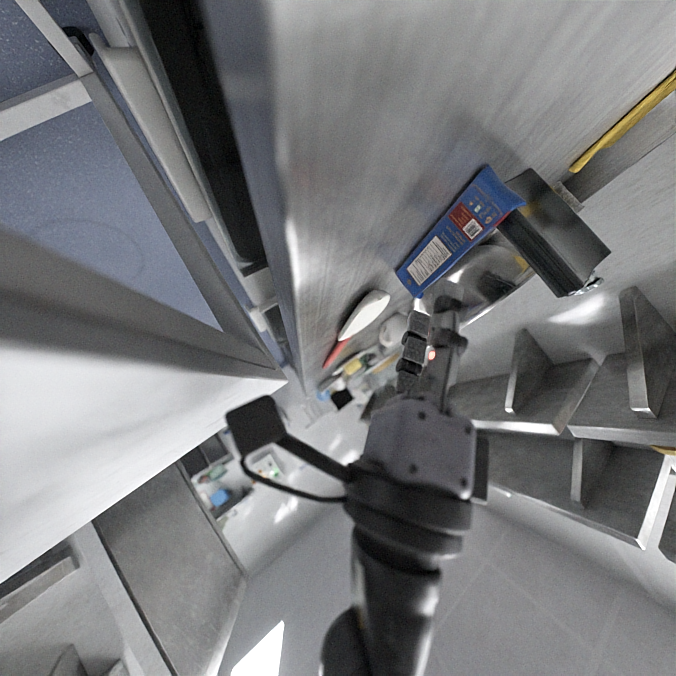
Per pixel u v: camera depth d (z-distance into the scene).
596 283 0.168
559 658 0.794
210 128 0.339
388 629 0.070
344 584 1.830
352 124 0.058
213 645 0.929
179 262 0.967
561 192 0.335
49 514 0.119
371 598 0.076
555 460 0.705
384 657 0.066
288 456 3.415
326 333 0.267
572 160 0.273
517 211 0.165
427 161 0.093
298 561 2.546
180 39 0.246
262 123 0.052
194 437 0.201
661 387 0.335
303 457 0.101
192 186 0.236
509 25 0.057
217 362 0.114
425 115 0.070
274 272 0.140
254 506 3.105
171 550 1.058
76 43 0.341
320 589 1.937
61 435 0.063
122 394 0.067
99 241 0.688
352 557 0.100
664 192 0.327
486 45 0.059
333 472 0.101
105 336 0.055
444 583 1.344
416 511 0.079
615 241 0.406
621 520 0.456
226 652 1.873
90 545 0.767
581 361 0.566
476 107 0.080
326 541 2.588
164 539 1.062
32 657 0.622
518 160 0.156
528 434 0.892
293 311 0.159
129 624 0.721
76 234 0.631
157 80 0.136
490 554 1.326
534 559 1.150
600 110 0.168
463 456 0.093
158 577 0.916
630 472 0.524
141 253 0.818
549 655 0.817
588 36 0.080
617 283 0.436
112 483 0.152
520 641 0.904
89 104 0.448
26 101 0.310
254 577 2.782
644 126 0.299
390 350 1.578
